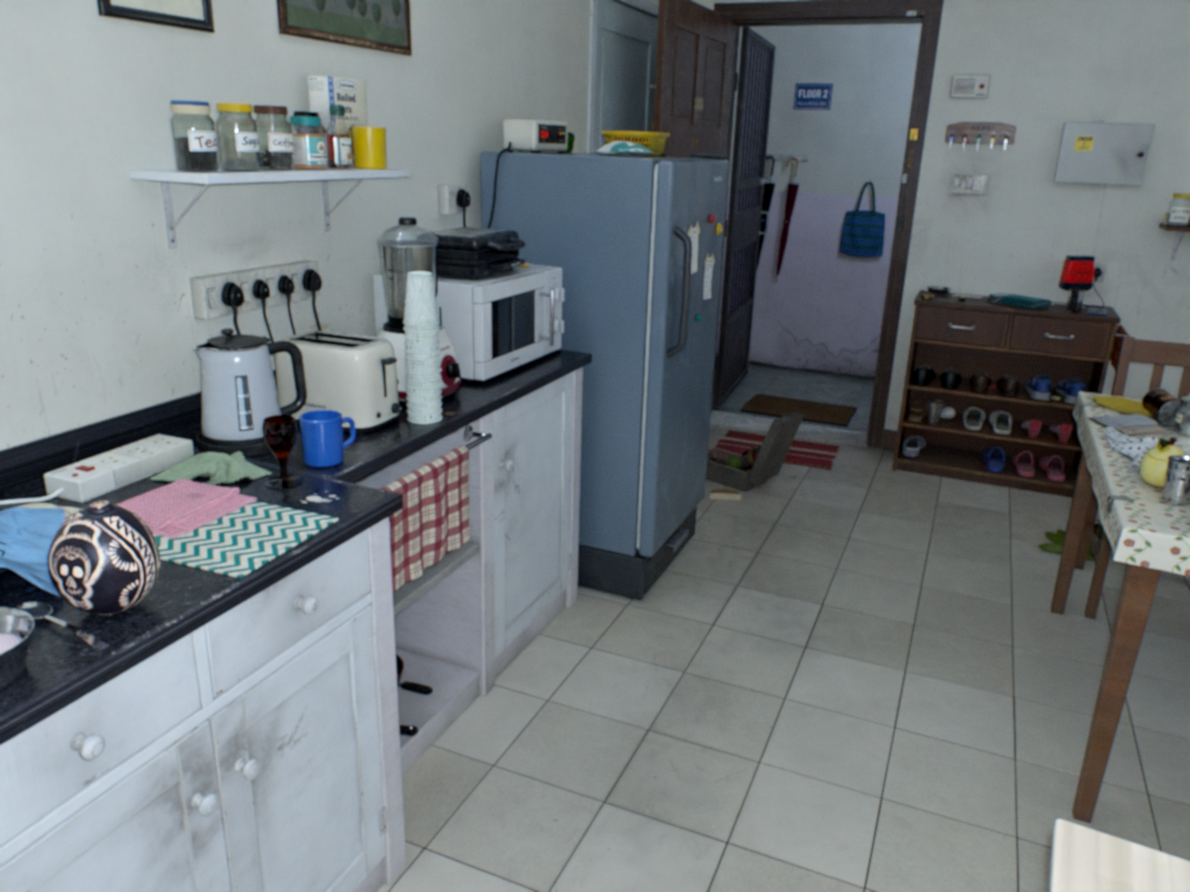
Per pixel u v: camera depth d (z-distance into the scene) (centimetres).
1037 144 397.5
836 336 608.0
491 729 233.3
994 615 299.6
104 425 173.5
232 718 133.4
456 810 205.0
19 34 148.7
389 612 167.5
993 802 213.0
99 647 110.1
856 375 610.0
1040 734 238.6
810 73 567.9
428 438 195.3
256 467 170.7
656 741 230.8
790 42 567.4
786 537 354.3
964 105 404.6
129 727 115.9
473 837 197.1
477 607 238.4
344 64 221.6
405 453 188.0
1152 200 386.3
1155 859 97.1
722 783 216.4
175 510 148.2
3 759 100.4
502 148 297.7
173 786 125.6
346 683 160.1
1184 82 370.3
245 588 127.7
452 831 198.6
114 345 174.1
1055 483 404.0
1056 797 215.4
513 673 258.1
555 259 275.7
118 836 118.0
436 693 234.2
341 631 155.0
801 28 562.6
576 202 267.7
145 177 170.0
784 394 559.9
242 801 138.2
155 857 124.6
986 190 410.7
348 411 190.1
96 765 112.1
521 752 224.9
